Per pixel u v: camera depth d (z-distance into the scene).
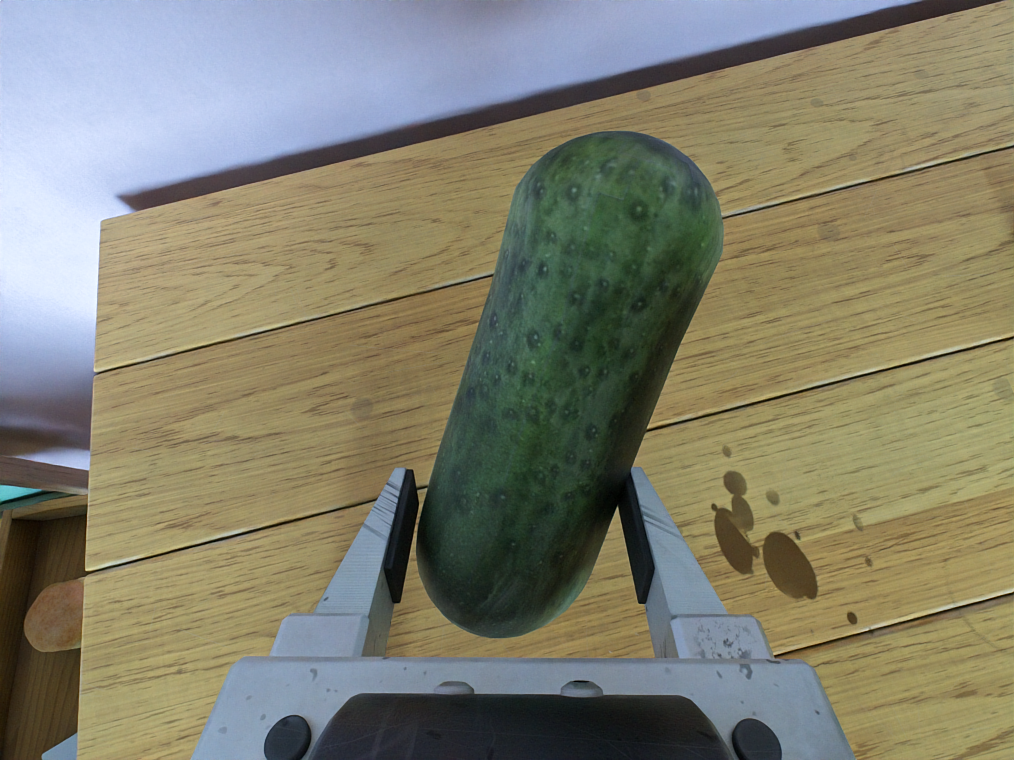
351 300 0.322
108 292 0.336
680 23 0.353
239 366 0.312
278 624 0.261
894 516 0.259
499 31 0.327
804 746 0.070
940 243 0.308
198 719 0.249
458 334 0.309
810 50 0.365
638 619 0.251
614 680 0.077
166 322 0.326
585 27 0.339
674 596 0.110
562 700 0.065
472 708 0.063
